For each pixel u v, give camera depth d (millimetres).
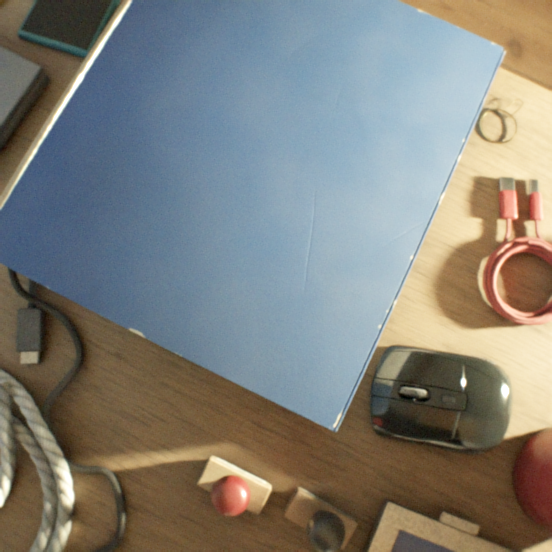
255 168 403
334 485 416
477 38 426
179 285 387
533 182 458
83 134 407
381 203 399
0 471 404
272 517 411
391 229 396
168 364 431
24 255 389
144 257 390
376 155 406
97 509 410
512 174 464
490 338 438
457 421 391
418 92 416
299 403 373
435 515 412
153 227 394
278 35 424
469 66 421
